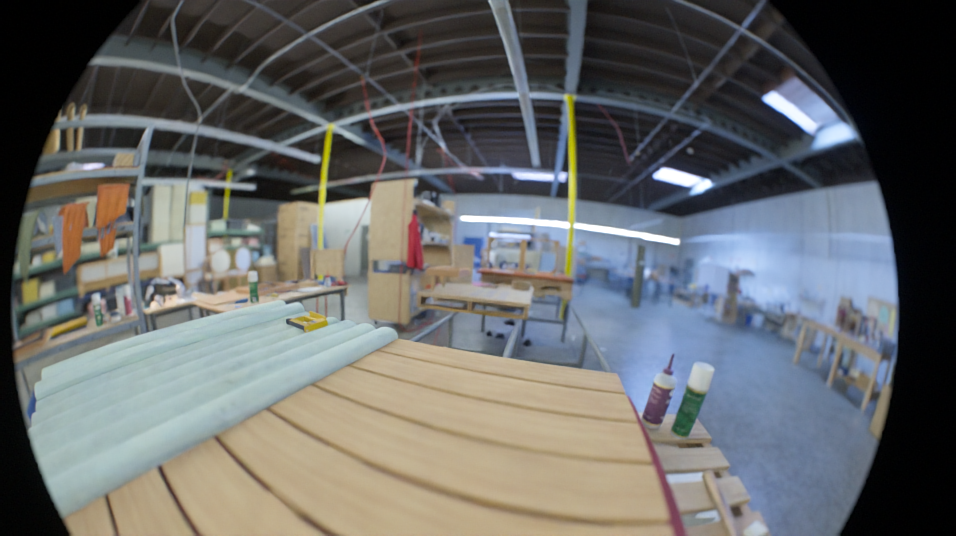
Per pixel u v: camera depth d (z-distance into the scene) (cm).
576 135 624.1
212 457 30.9
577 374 78.1
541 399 63.9
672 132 432.5
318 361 69.2
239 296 161.8
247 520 22.5
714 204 804.7
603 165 813.9
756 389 180.3
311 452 40.0
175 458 26.3
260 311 101.5
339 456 40.5
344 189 1443.9
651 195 1007.6
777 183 355.1
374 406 57.7
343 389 63.3
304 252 695.3
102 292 203.9
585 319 502.3
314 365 67.0
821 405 94.8
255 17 154.5
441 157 990.3
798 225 312.6
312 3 163.8
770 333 444.4
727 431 131.4
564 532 27.0
